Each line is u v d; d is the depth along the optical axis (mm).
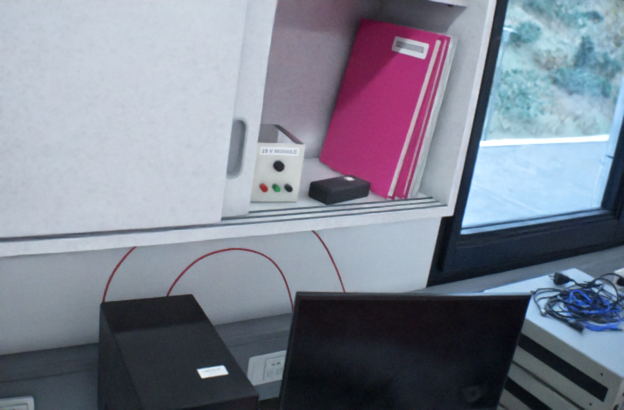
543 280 1749
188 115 857
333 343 1220
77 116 778
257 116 937
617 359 1354
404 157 1157
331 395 1255
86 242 823
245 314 1424
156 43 805
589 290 1609
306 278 1487
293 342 1199
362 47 1281
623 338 1456
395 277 1646
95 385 1192
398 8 1290
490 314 1288
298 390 1233
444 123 1179
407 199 1172
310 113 1331
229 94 880
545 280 1751
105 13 760
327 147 1326
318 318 1196
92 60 768
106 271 1215
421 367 1286
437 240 1697
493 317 1292
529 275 1888
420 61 1134
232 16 849
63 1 730
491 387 1348
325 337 1212
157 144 845
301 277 1478
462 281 1788
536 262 1986
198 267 1323
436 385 1310
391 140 1166
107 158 814
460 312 1268
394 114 1170
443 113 1181
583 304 1583
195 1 816
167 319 1105
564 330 1469
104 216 833
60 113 765
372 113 1223
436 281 1745
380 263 1602
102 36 766
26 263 1126
